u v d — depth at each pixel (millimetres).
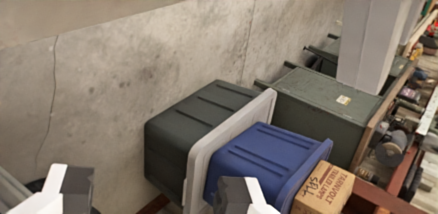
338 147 2637
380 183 2807
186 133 1820
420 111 2853
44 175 1497
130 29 1558
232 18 2202
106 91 1591
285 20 2865
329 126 2615
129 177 1997
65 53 1342
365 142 2490
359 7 122
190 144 1750
